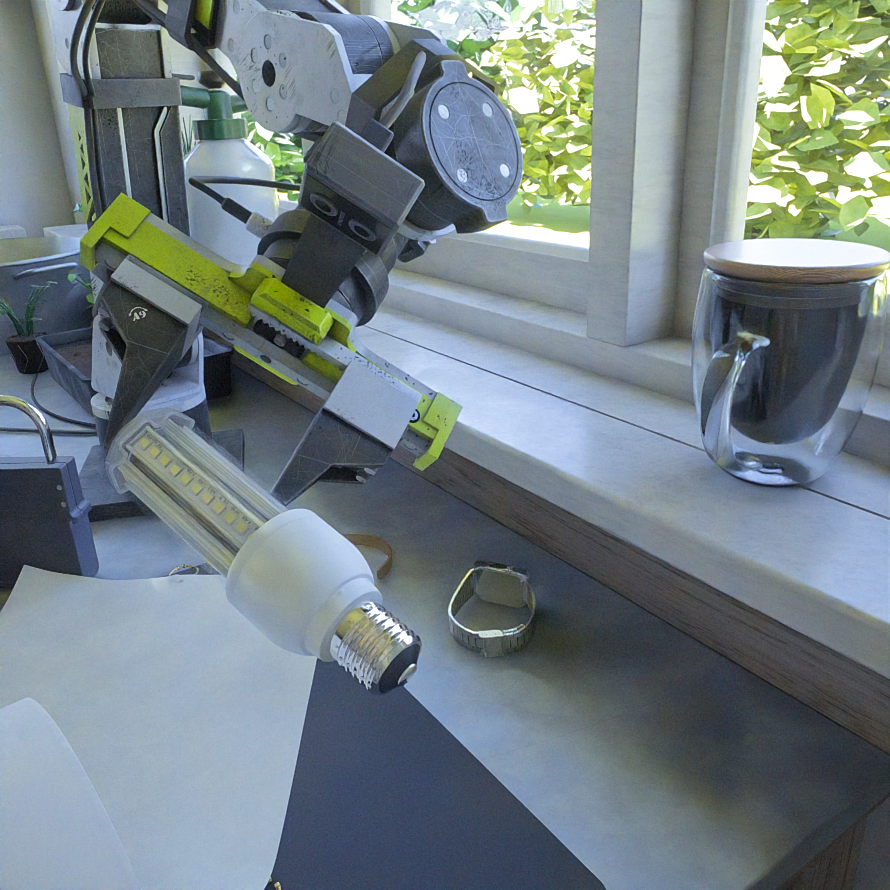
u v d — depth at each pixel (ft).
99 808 0.738
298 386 2.982
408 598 1.783
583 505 1.525
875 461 1.546
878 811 1.502
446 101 1.167
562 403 1.916
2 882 0.677
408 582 1.844
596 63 1.868
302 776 1.302
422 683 1.516
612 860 1.146
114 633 1.685
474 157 1.192
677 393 1.911
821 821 1.194
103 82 1.784
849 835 1.370
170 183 2.002
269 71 1.333
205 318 1.224
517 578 1.692
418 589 1.815
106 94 1.797
